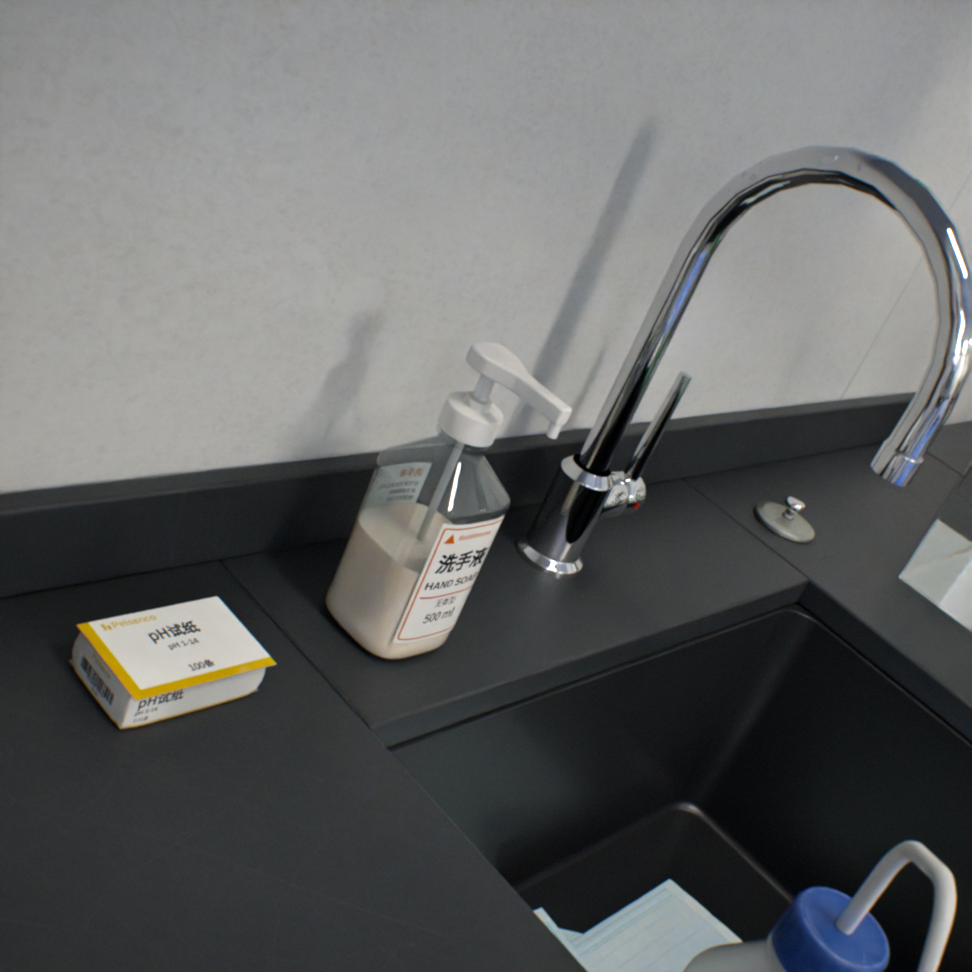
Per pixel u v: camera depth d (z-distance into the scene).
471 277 0.802
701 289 1.012
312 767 0.650
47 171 0.556
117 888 0.541
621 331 0.966
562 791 0.954
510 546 0.926
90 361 0.634
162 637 0.650
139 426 0.683
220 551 0.764
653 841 1.114
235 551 0.774
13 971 0.490
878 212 1.150
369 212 0.706
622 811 1.082
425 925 0.591
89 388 0.644
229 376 0.707
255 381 0.724
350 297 0.737
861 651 1.059
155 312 0.644
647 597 0.942
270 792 0.624
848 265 1.173
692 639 0.971
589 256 0.878
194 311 0.661
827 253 1.128
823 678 1.082
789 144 0.972
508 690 0.790
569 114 0.774
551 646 0.835
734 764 1.148
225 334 0.686
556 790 0.944
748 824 1.144
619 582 0.945
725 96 0.876
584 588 0.917
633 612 0.915
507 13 0.688
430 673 0.757
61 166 0.559
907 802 1.042
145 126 0.576
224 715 0.657
